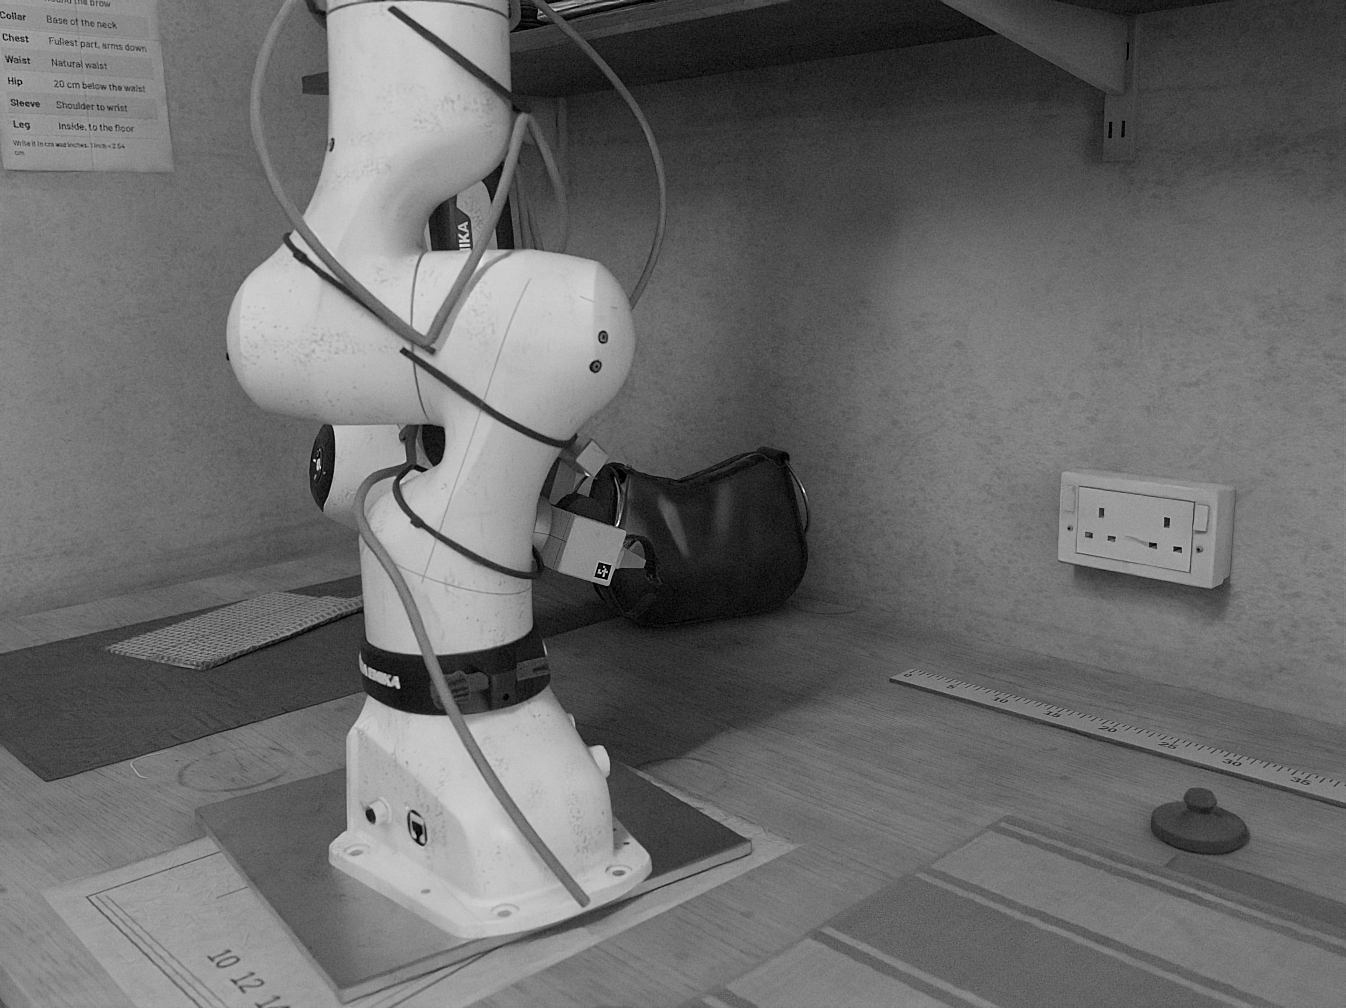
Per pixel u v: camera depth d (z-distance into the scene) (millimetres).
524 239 973
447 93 749
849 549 1431
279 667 1251
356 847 840
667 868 819
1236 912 770
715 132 1476
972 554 1314
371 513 824
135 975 731
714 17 1059
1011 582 1286
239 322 778
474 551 798
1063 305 1196
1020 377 1241
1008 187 1218
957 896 796
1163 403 1142
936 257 1288
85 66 1603
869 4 1014
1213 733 1044
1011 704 1106
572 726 841
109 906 808
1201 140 1081
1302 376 1053
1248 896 788
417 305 765
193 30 1691
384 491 1012
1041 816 904
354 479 1001
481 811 762
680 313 1564
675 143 1525
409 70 742
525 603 840
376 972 710
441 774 781
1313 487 1061
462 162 770
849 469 1413
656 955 740
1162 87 1098
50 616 1445
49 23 1568
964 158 1247
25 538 1632
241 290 789
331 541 1936
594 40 1170
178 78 1686
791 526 1387
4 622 1426
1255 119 1047
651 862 827
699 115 1490
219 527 1810
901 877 821
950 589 1341
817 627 1345
